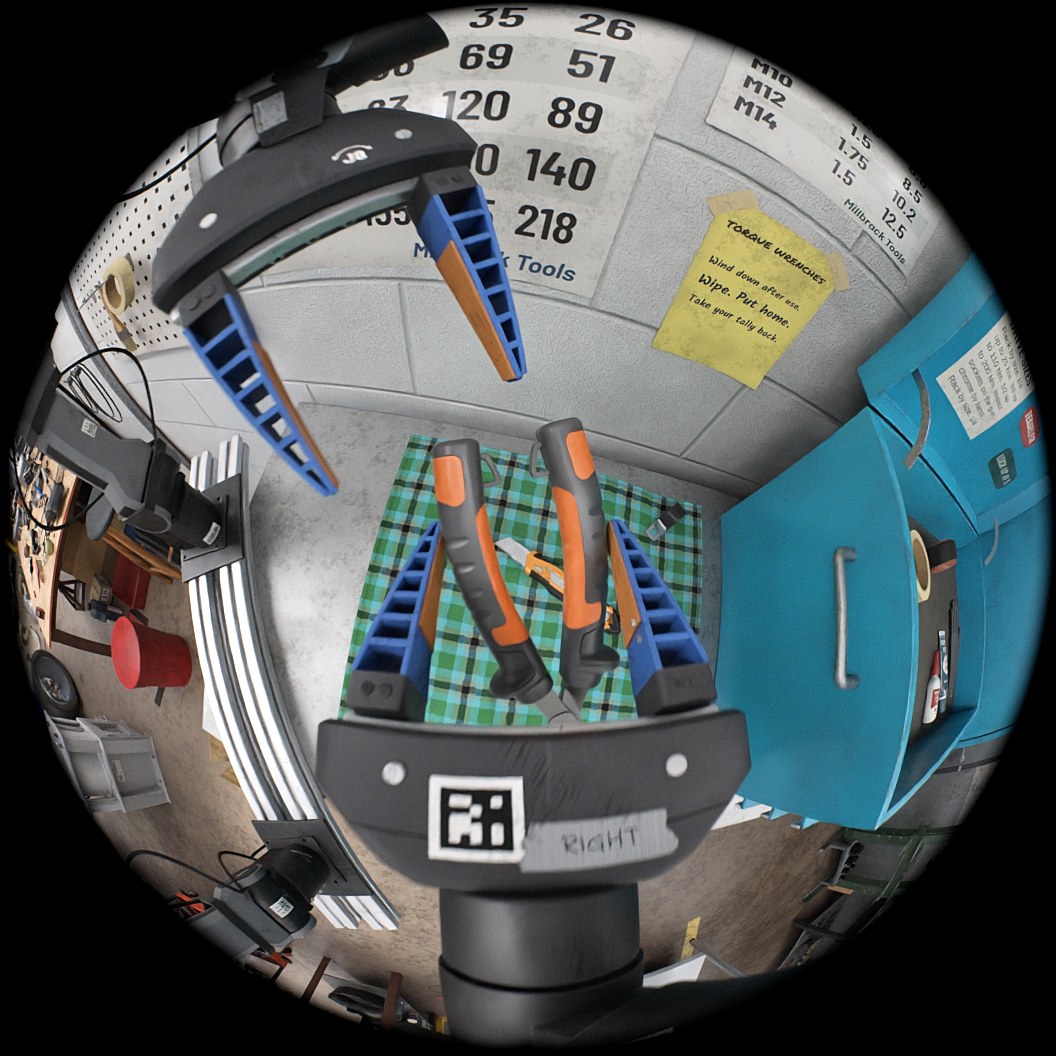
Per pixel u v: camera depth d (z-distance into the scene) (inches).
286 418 3.34
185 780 31.10
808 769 8.11
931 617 10.87
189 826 25.50
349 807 2.38
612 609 16.81
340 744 2.86
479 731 3.66
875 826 3.42
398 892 34.12
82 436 4.07
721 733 2.97
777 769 9.71
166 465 9.33
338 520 16.91
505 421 20.57
